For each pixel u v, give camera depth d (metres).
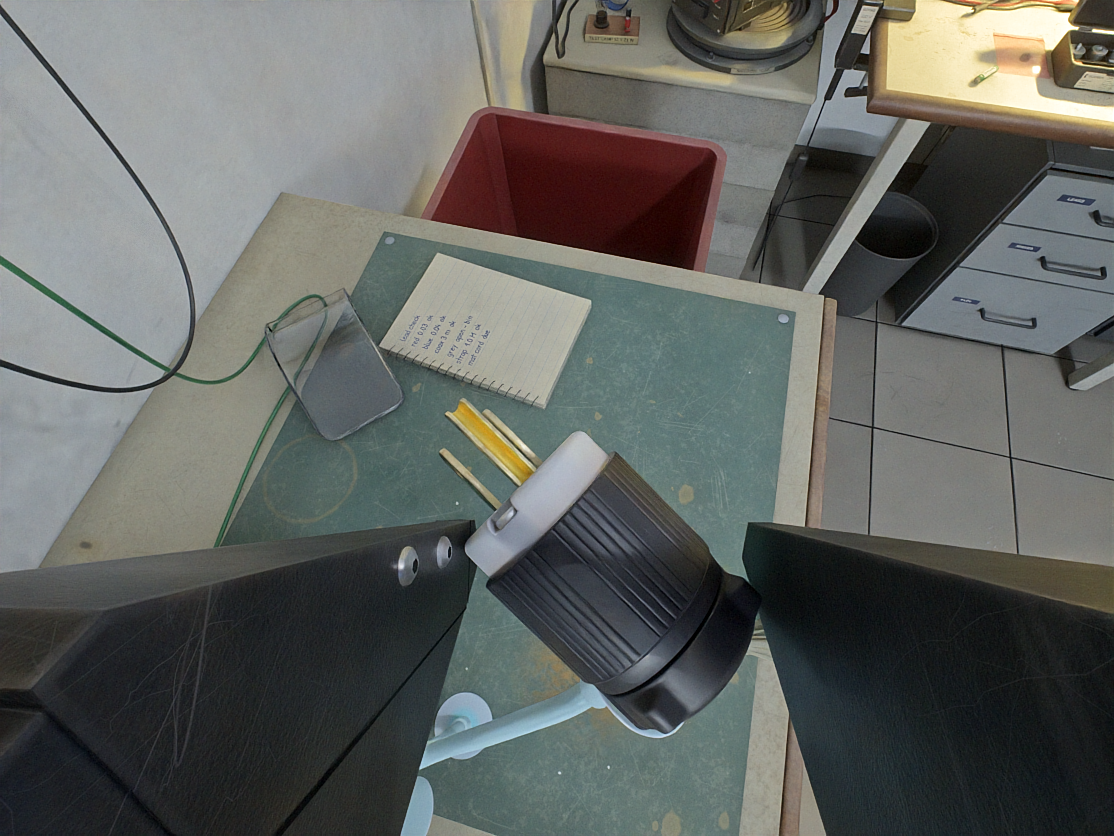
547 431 0.406
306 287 0.470
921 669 0.052
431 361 0.424
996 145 1.162
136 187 0.385
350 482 0.393
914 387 1.413
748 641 0.098
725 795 0.310
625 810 0.308
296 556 0.057
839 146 1.668
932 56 0.813
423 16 0.696
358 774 0.064
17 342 0.335
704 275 0.467
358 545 0.067
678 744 0.321
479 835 0.307
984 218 1.143
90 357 0.381
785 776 0.316
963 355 1.450
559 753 0.320
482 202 0.706
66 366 0.366
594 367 0.428
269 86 0.480
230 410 0.422
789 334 0.437
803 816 1.039
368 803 0.067
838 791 0.071
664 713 0.093
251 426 0.416
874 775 0.061
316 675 0.055
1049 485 1.298
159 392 0.430
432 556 0.091
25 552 0.368
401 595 0.077
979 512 1.274
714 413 0.410
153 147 0.391
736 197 1.259
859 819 0.065
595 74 1.078
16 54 0.303
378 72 0.630
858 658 0.065
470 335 0.433
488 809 0.309
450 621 0.101
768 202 1.248
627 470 0.105
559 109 1.170
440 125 0.808
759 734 0.324
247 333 0.452
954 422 1.370
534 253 0.481
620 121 1.158
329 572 0.058
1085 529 1.253
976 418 1.374
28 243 0.329
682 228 0.730
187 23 0.395
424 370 0.430
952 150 1.358
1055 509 1.273
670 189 0.679
